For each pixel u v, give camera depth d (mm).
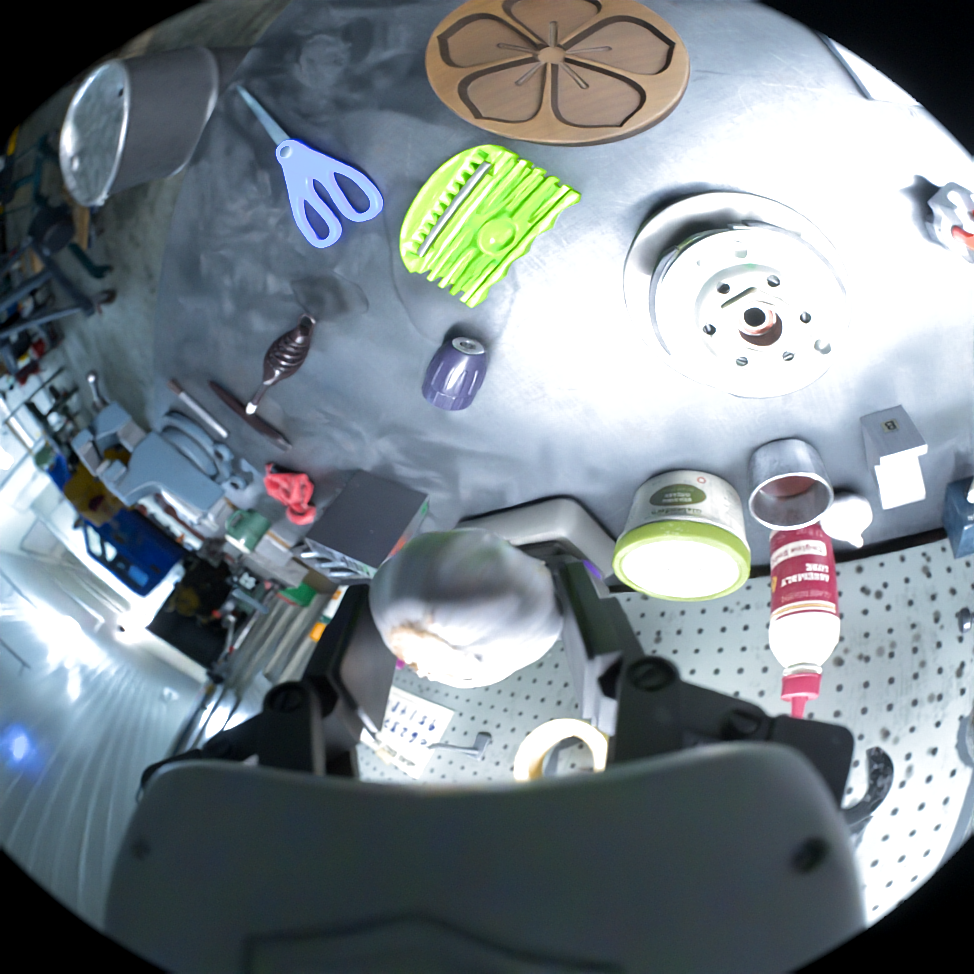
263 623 1841
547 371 282
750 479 252
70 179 264
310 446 499
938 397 135
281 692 71
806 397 204
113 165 258
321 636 96
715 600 368
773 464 228
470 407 342
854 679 195
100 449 525
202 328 370
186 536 8622
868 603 228
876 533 251
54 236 779
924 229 64
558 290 224
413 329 291
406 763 464
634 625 423
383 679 98
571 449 339
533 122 117
